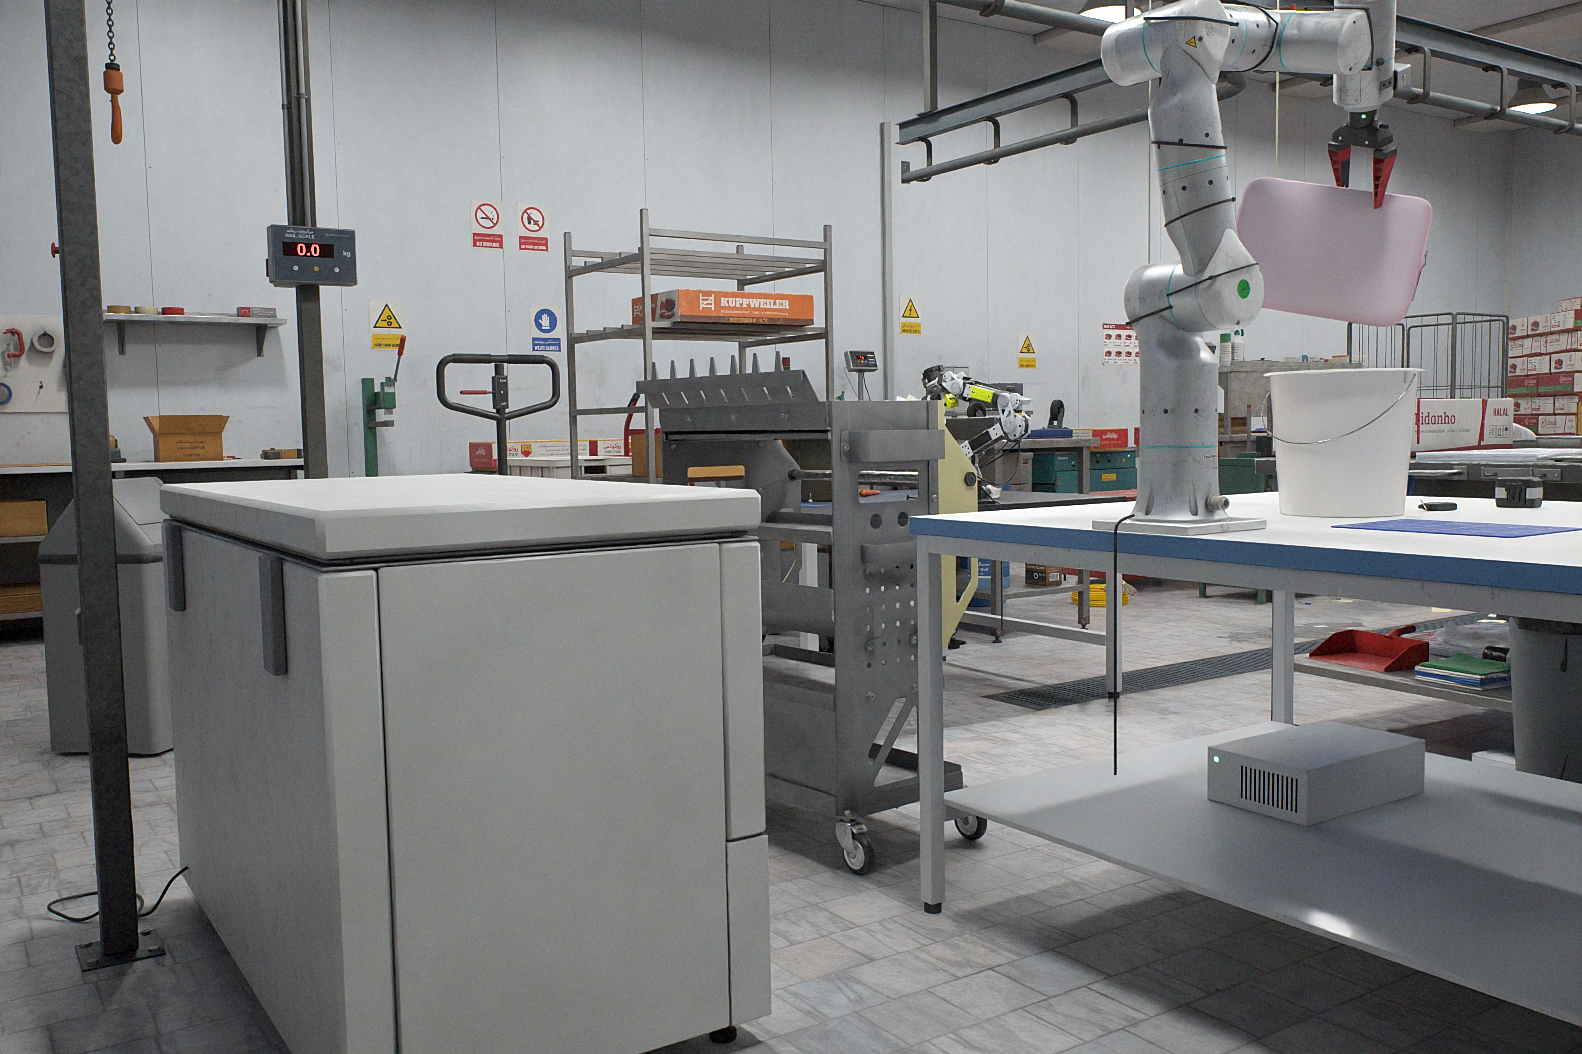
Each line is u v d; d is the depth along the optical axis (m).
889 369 9.886
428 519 1.739
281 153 7.474
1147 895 2.719
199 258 7.268
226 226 7.335
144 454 7.170
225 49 7.284
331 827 1.697
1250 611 6.685
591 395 8.605
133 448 7.138
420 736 1.749
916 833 3.159
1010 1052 2.052
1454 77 12.108
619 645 1.903
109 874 2.476
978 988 2.287
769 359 9.345
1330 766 2.441
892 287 9.860
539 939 1.859
